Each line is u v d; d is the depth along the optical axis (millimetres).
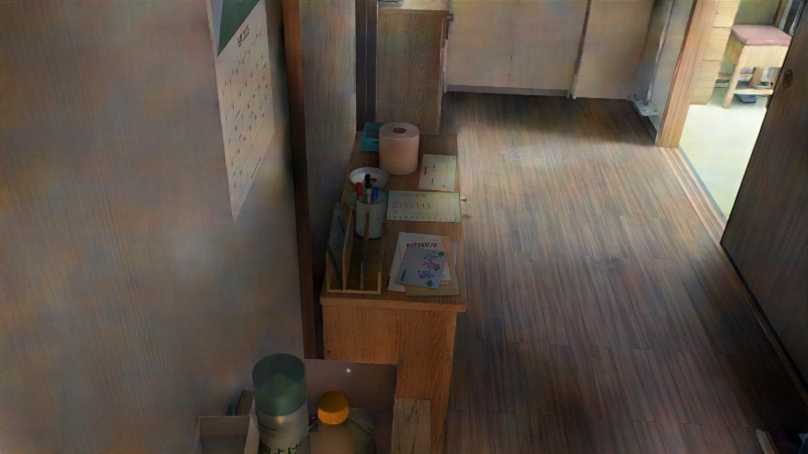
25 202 483
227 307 1026
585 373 2446
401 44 3333
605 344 2572
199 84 845
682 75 3685
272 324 1369
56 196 523
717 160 3816
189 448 880
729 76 4574
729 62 4744
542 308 2730
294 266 1591
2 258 459
